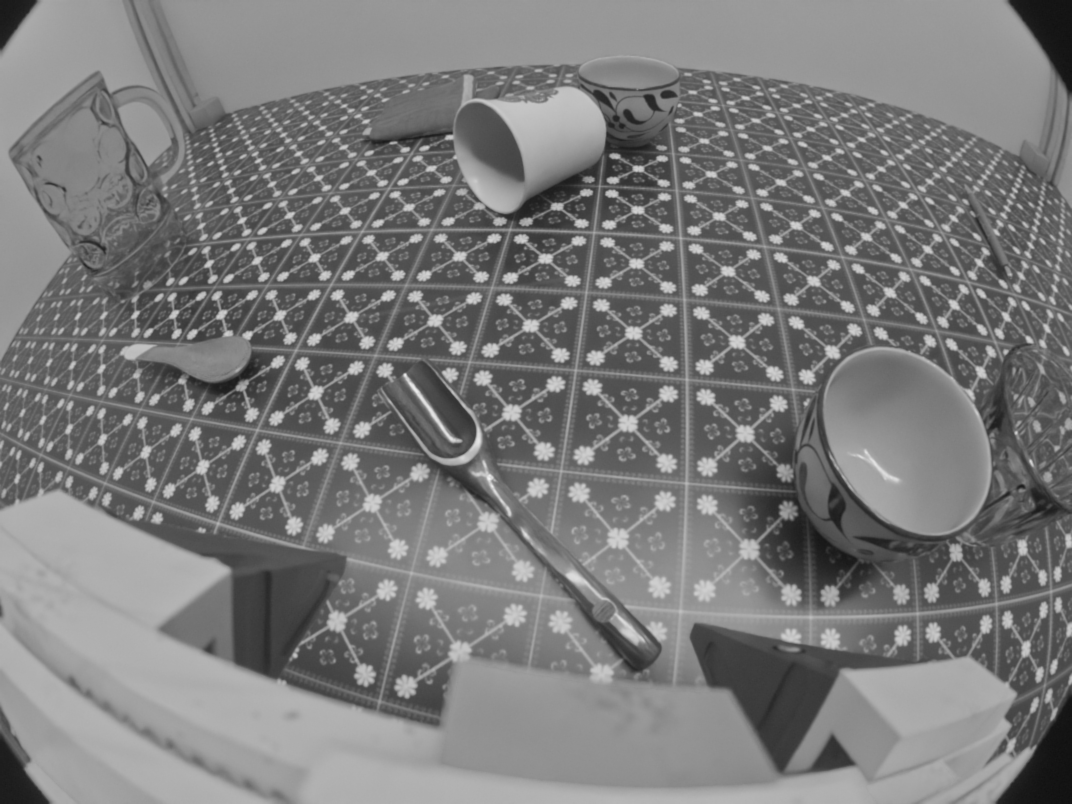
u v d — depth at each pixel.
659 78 0.363
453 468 0.216
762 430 0.225
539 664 0.179
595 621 0.177
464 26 0.483
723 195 0.332
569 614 0.189
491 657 0.182
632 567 0.197
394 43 0.509
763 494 0.207
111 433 0.272
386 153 0.421
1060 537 0.155
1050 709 0.094
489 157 0.349
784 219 0.312
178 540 0.074
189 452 0.255
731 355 0.251
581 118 0.306
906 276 0.272
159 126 0.552
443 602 0.197
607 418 0.239
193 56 0.515
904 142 0.378
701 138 0.383
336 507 0.227
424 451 0.217
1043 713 0.097
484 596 0.197
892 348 0.168
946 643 0.151
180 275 0.362
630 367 0.254
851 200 0.322
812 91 0.445
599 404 0.244
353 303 0.306
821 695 0.067
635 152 0.375
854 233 0.299
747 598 0.183
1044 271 0.265
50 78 0.317
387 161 0.412
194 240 0.391
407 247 0.332
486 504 0.221
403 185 0.382
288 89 0.572
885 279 0.272
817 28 0.390
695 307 0.273
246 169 0.459
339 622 0.195
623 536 0.205
